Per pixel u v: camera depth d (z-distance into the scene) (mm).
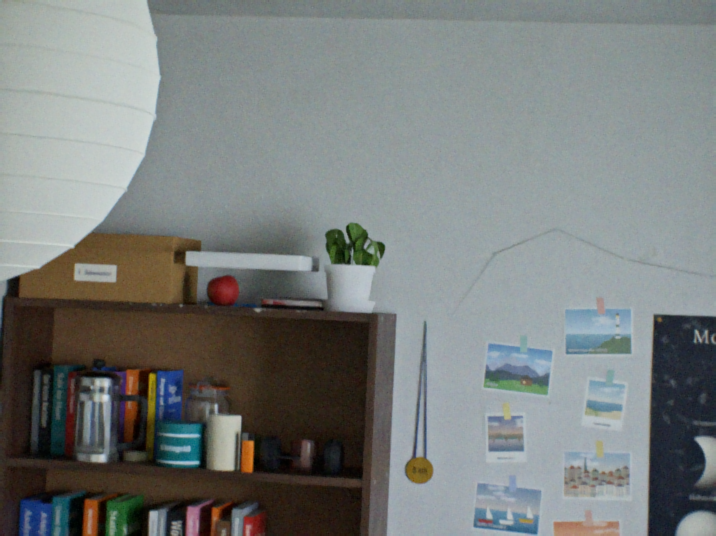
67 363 4059
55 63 1513
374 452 3702
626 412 3877
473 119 3943
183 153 4047
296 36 4011
